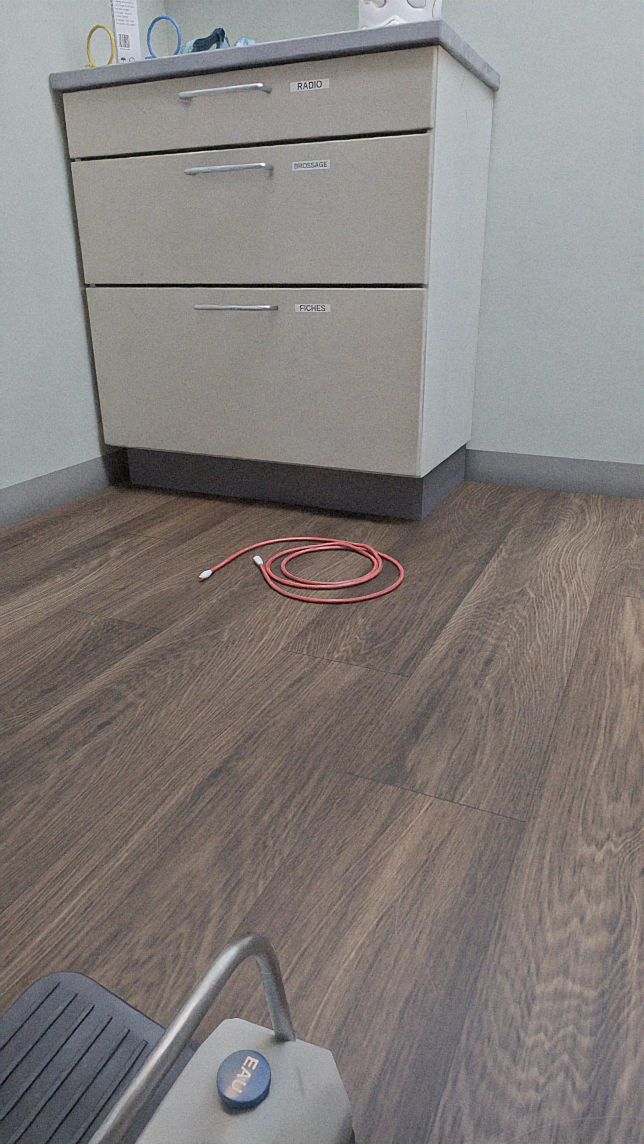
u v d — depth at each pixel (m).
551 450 1.756
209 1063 0.426
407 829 0.715
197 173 1.404
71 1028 0.462
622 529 1.515
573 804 0.746
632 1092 0.485
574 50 1.462
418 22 1.184
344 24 1.614
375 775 0.792
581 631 1.097
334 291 1.408
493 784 0.776
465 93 1.372
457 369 1.615
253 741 0.850
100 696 0.942
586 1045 0.515
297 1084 0.408
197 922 0.616
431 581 1.275
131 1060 0.455
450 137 1.333
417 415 1.428
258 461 1.692
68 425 1.687
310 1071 0.416
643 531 1.503
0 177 1.422
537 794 0.761
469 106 1.406
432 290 1.374
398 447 1.467
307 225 1.385
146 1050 0.463
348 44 1.237
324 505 1.662
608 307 1.599
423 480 1.545
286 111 1.327
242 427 1.598
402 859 0.679
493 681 0.968
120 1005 0.483
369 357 1.426
